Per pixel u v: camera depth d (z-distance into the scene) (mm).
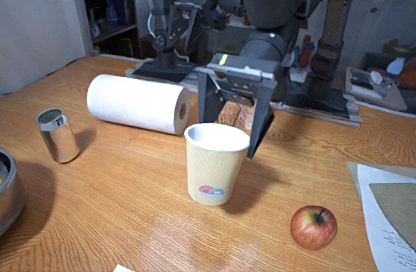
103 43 1865
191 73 819
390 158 531
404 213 394
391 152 550
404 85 1971
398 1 2566
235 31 3446
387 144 577
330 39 545
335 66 605
